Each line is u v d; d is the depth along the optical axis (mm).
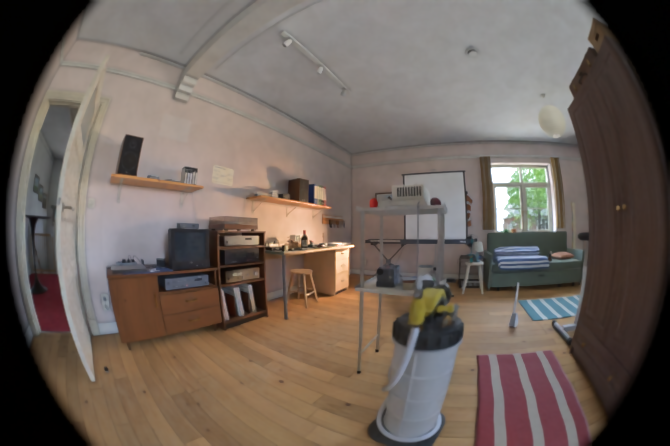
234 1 946
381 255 1588
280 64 1983
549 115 1560
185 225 1553
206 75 1892
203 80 1875
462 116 2936
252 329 1900
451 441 531
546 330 1223
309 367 1338
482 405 705
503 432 441
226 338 1622
